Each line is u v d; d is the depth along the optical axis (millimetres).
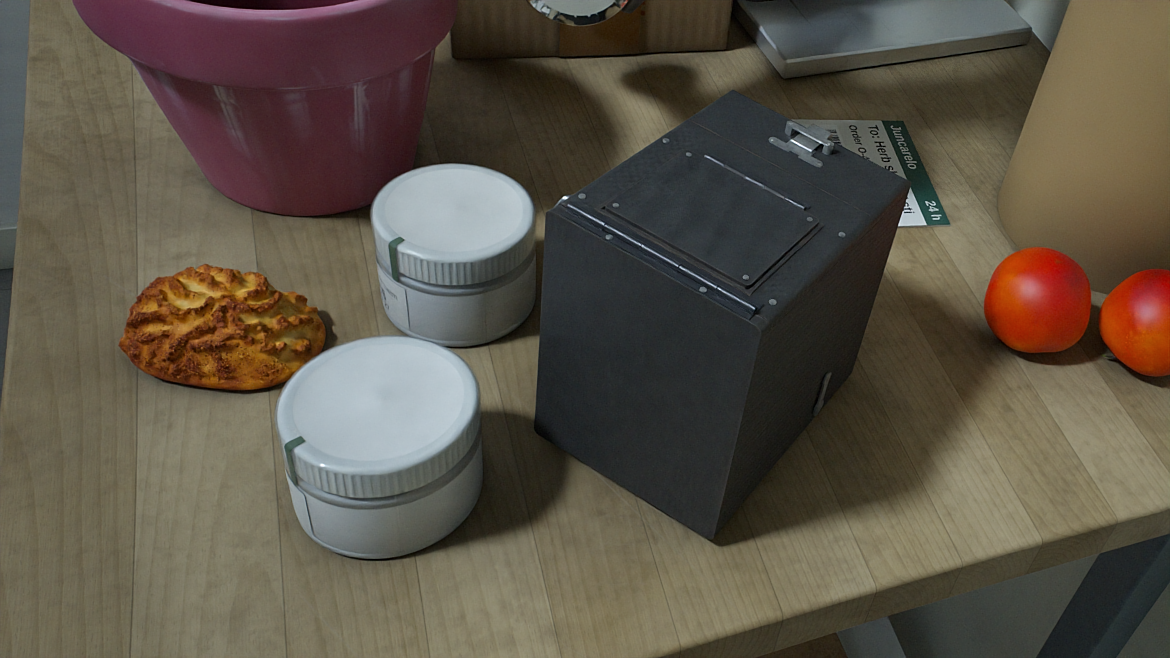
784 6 748
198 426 451
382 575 422
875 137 687
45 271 490
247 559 417
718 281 386
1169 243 605
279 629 401
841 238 421
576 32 667
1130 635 772
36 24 597
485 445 470
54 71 576
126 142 552
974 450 524
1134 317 559
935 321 582
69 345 466
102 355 466
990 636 1060
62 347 465
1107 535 520
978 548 485
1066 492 518
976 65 777
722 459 421
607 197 406
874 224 441
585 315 415
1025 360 575
